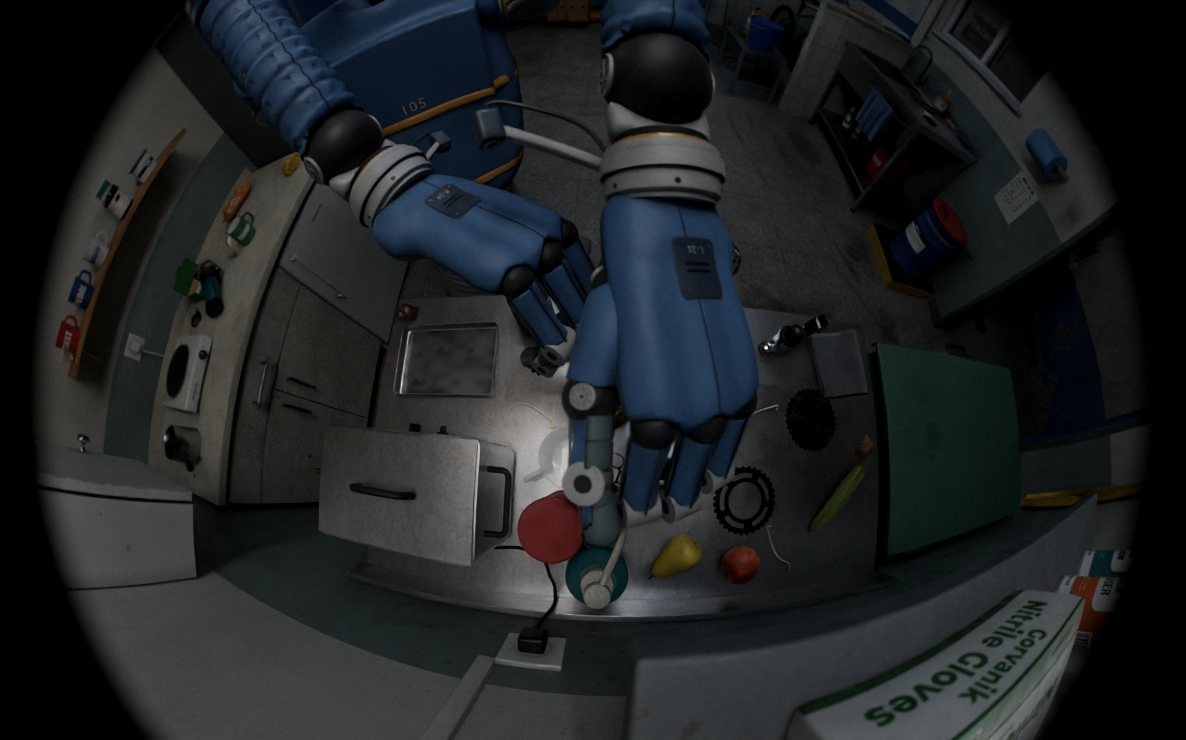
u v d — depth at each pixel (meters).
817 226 1.784
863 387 0.639
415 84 0.459
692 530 0.600
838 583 0.541
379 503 0.410
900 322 1.641
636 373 0.194
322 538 0.703
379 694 0.223
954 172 1.125
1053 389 1.256
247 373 0.735
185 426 0.629
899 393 0.632
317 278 1.020
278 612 0.296
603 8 0.148
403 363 0.672
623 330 0.199
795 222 1.785
